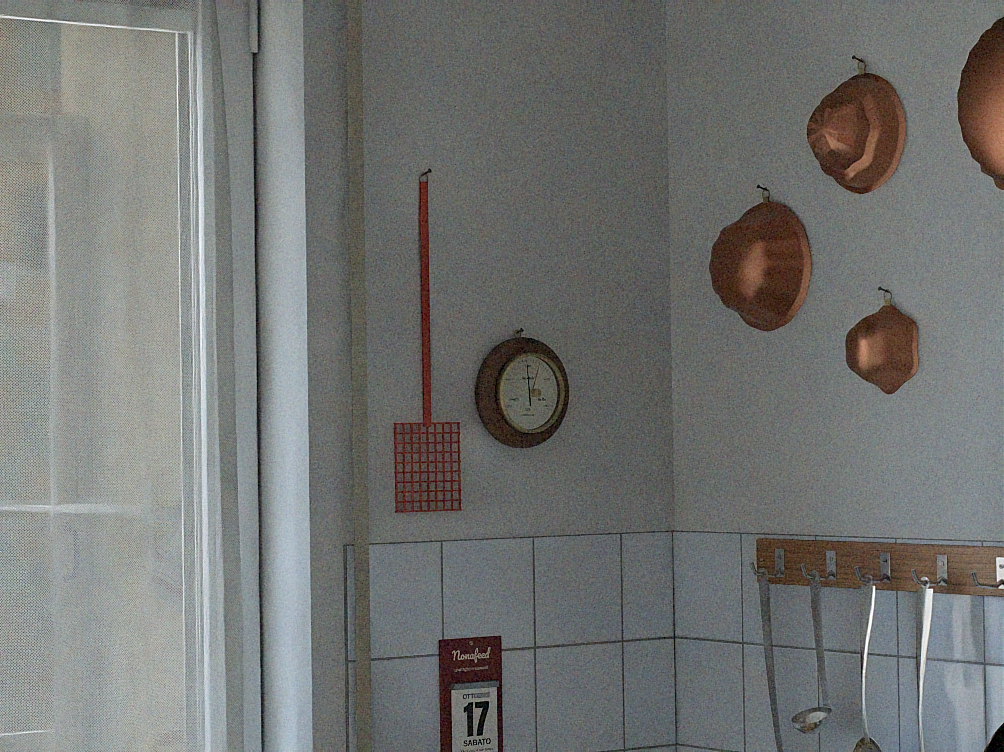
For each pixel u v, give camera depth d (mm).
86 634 3254
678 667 3634
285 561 3355
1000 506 3144
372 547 3352
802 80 3437
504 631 3469
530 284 3520
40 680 3161
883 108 3280
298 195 3331
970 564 3152
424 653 3394
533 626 3498
